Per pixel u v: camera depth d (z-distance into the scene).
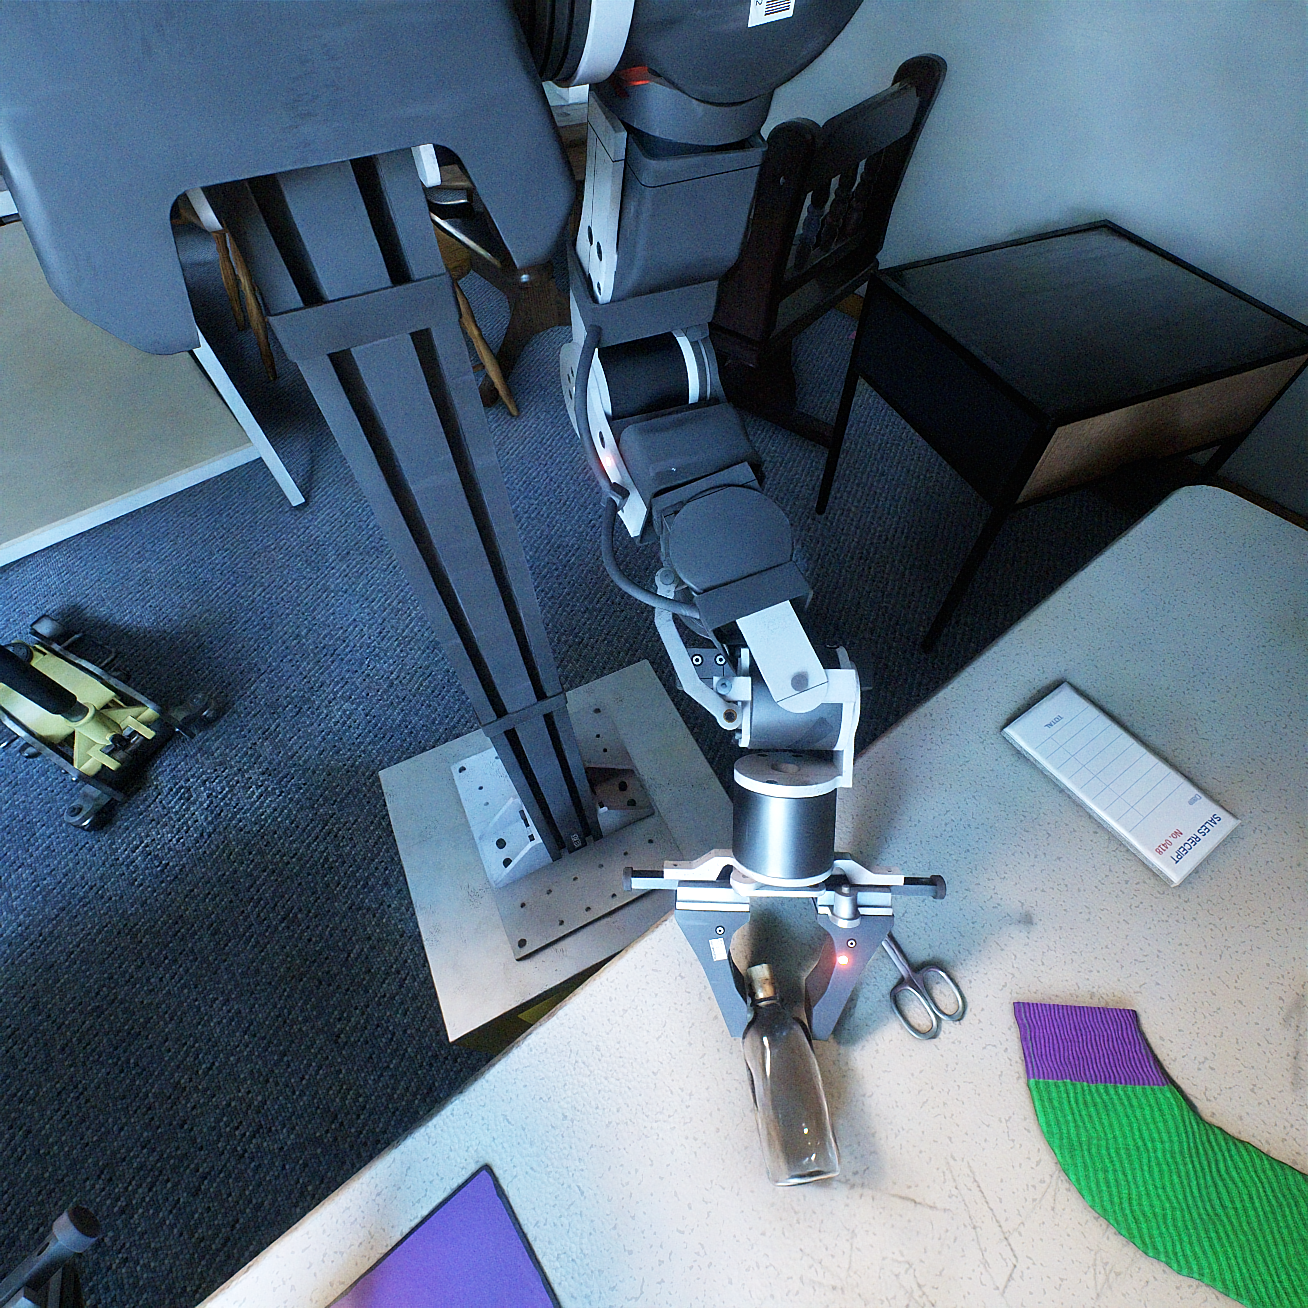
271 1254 0.335
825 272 1.472
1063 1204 0.339
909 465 1.805
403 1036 1.031
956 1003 0.394
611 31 0.193
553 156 0.198
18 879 1.188
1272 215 1.337
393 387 0.252
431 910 0.688
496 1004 0.635
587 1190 0.347
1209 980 0.398
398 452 0.273
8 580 1.623
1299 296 1.367
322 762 1.313
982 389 1.054
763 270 1.189
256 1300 0.325
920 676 1.403
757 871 0.341
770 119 2.133
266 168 0.170
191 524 1.727
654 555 1.627
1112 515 1.675
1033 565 1.581
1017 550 1.611
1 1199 0.924
